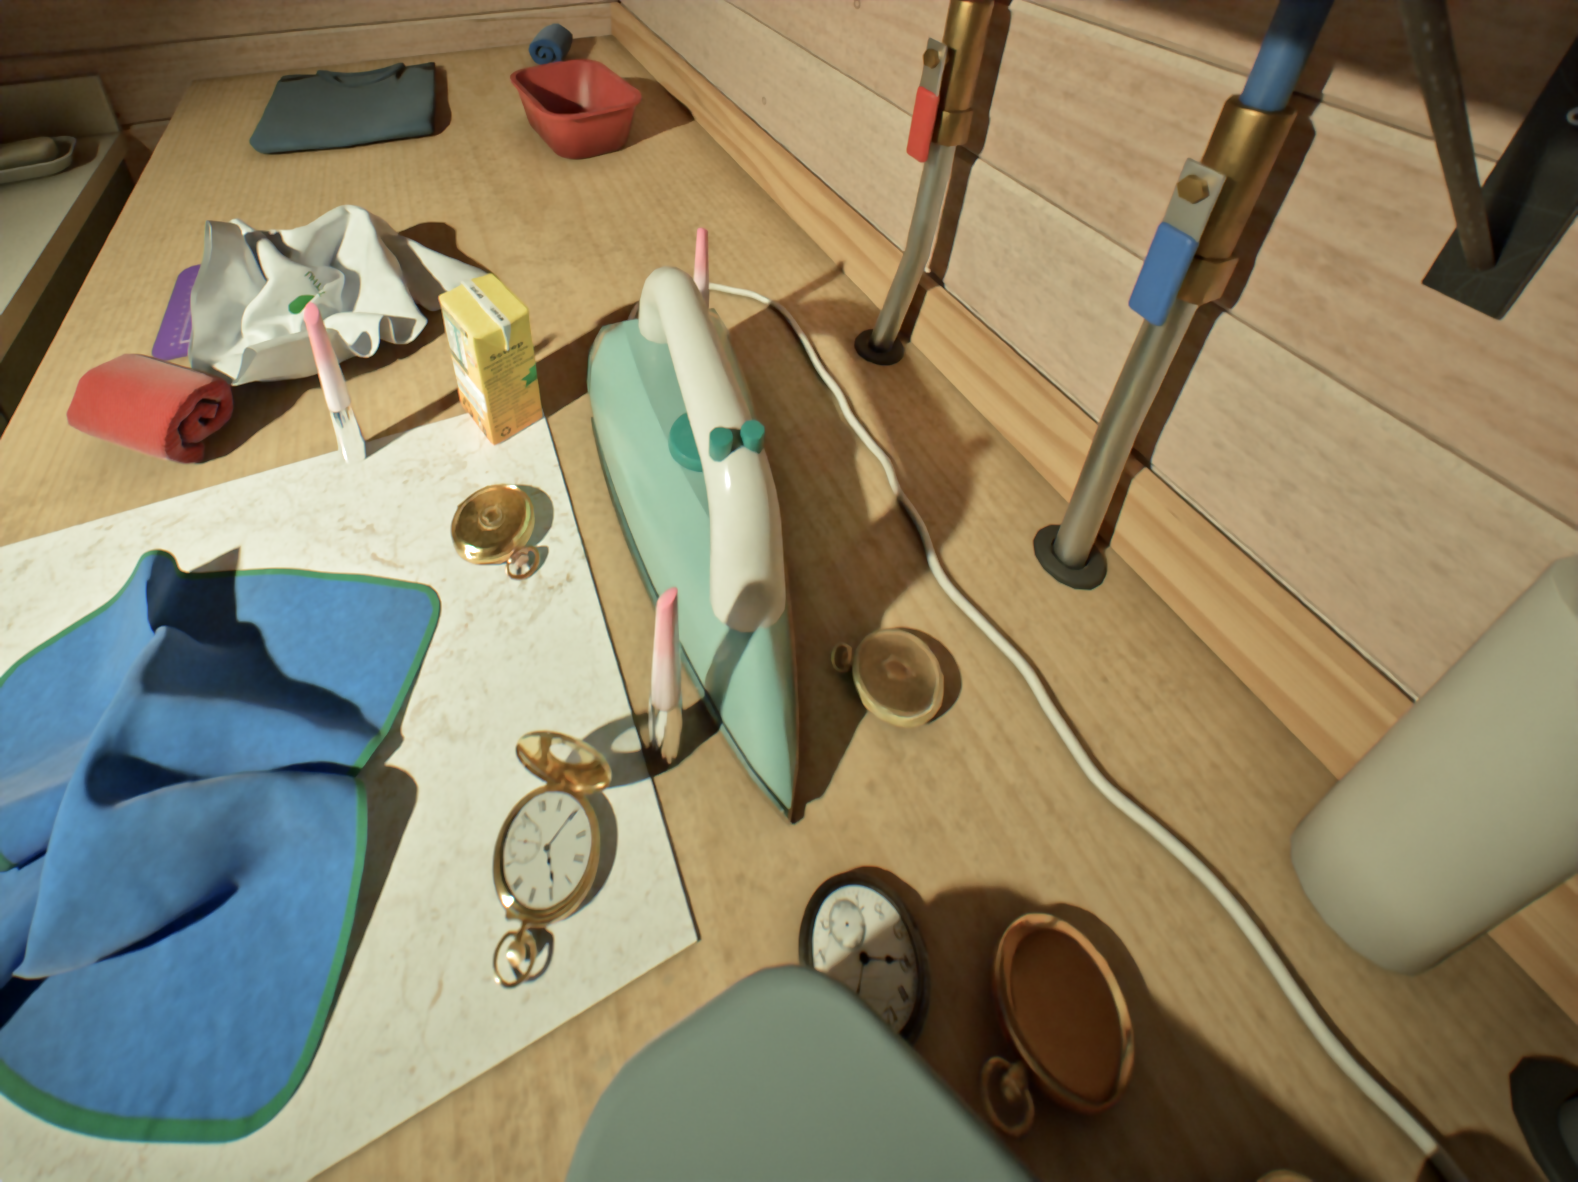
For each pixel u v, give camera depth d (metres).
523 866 0.300
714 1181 0.192
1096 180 0.428
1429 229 0.288
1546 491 0.269
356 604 0.399
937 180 0.506
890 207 0.627
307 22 1.105
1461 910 0.258
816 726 0.356
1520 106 0.258
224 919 0.289
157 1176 0.237
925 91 0.473
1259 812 0.330
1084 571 0.426
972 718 0.361
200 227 0.729
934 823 0.324
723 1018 0.217
